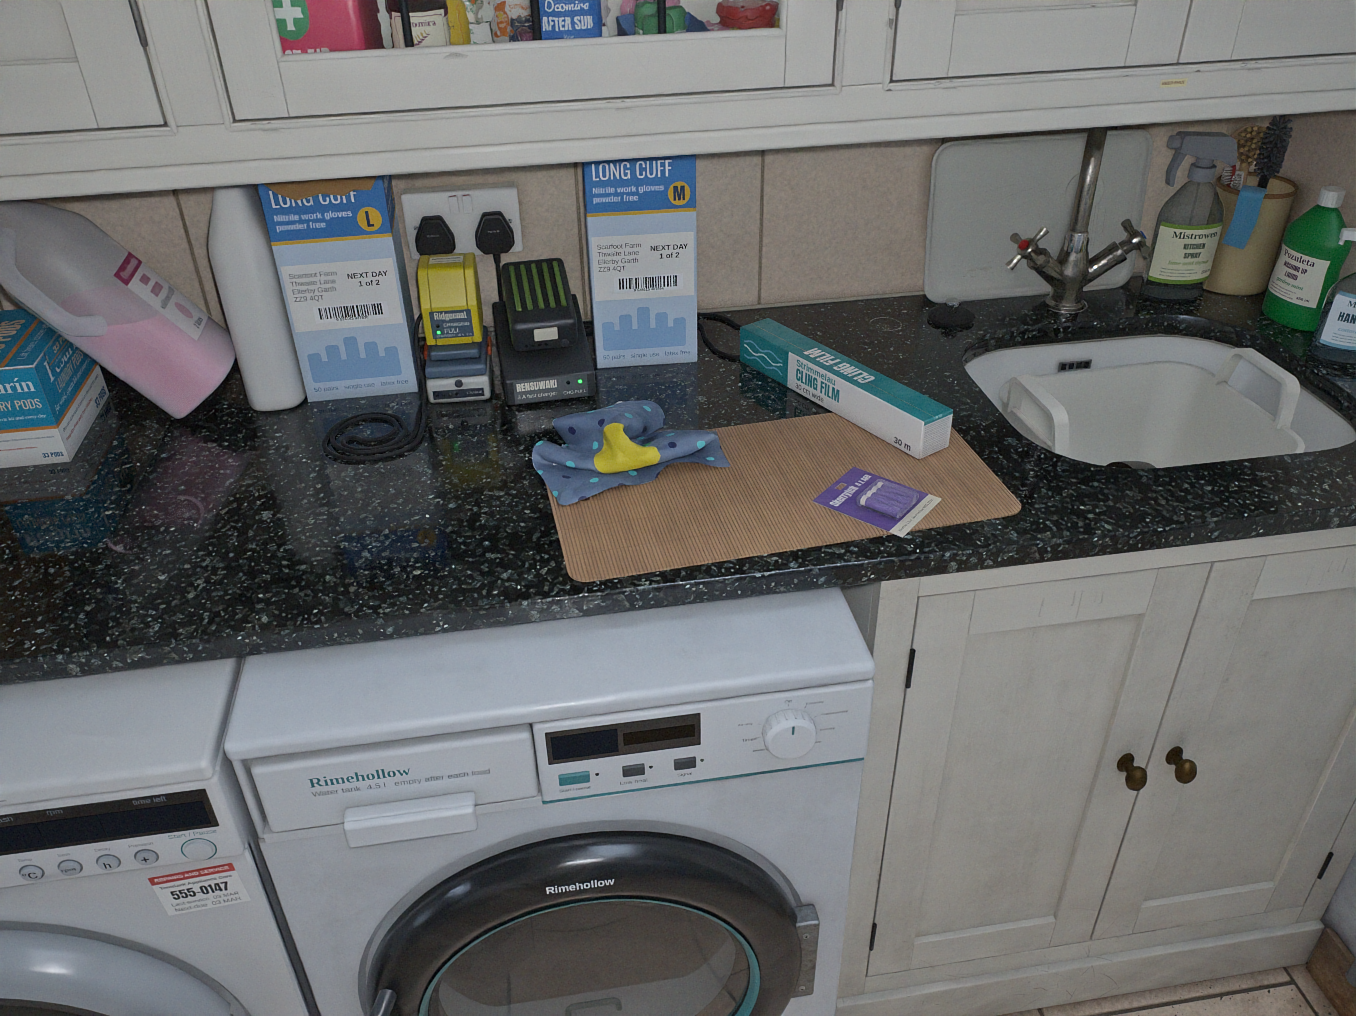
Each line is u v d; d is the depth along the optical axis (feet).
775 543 3.541
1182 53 3.682
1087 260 4.912
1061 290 4.986
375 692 3.270
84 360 4.306
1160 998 5.354
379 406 4.387
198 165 3.372
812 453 4.002
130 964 3.433
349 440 4.166
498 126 3.462
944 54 3.558
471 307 4.299
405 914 3.595
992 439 4.073
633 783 3.447
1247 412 4.589
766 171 4.765
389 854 3.480
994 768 4.355
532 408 4.346
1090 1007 5.323
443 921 3.502
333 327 4.276
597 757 3.353
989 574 3.729
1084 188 4.265
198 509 3.791
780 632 3.459
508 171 4.589
